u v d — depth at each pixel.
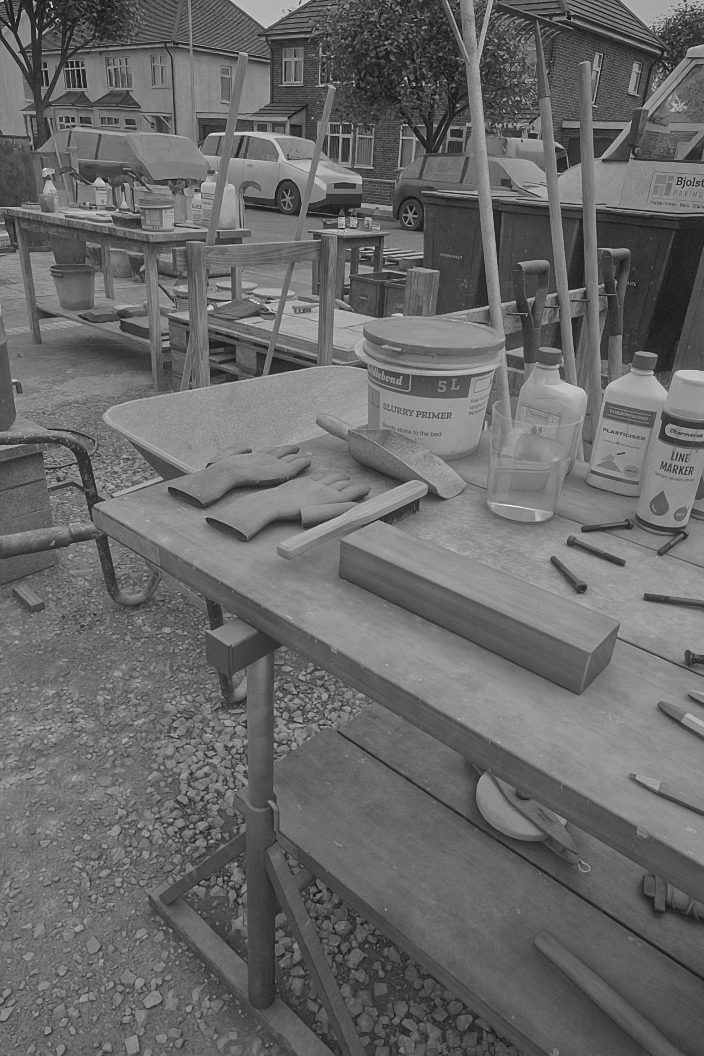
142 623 2.081
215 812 1.507
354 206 16.370
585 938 1.007
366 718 1.377
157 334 3.890
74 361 4.474
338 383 2.358
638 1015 0.884
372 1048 1.127
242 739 1.700
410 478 1.046
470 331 1.198
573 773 0.587
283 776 1.238
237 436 2.154
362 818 1.168
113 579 2.074
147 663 1.925
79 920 1.282
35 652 1.938
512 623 0.697
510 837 1.151
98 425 3.508
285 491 0.985
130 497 0.997
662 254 4.424
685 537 0.970
